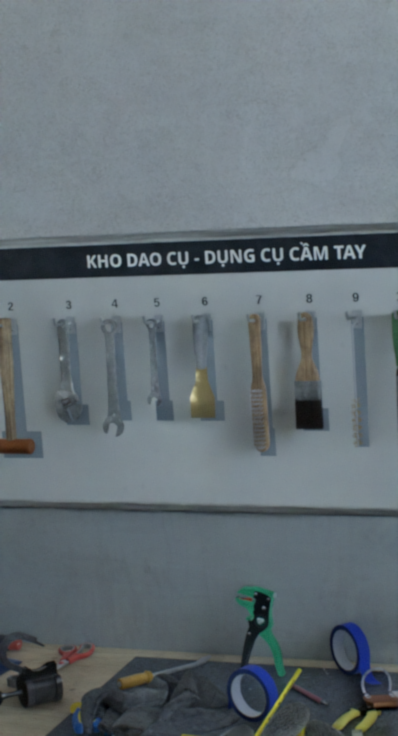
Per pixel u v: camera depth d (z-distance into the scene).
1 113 3.016
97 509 3.092
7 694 2.794
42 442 3.090
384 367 2.817
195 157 2.892
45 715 2.767
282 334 2.875
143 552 3.073
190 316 2.933
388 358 2.812
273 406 2.906
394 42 2.727
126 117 2.927
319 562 2.946
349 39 2.754
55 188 3.003
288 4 2.781
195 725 2.655
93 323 3.006
